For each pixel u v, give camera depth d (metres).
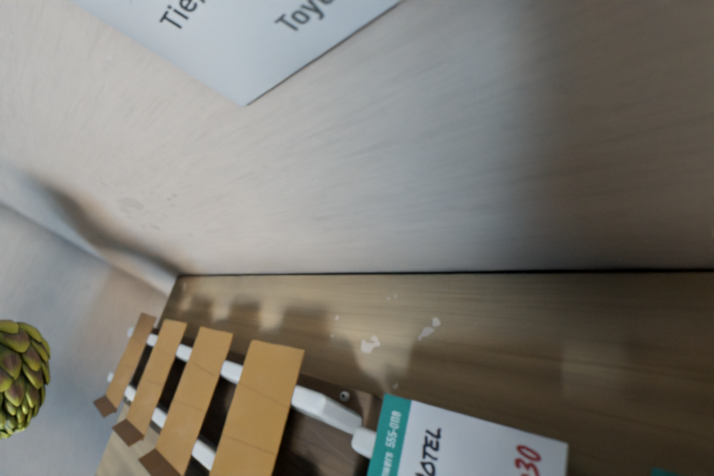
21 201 0.614
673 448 0.128
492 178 0.153
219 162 0.238
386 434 0.169
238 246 0.344
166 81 0.195
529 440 0.129
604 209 0.142
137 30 0.167
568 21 0.100
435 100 0.136
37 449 0.646
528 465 0.127
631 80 0.104
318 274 0.315
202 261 0.435
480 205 0.168
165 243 0.442
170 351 0.371
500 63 0.116
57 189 0.458
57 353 0.682
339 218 0.229
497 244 0.185
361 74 0.140
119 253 0.607
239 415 0.251
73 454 0.655
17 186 0.539
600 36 0.099
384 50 0.129
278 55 0.144
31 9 0.195
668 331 0.141
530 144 0.133
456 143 0.147
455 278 0.214
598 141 0.122
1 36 0.230
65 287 0.708
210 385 0.292
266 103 0.175
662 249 0.145
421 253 0.221
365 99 0.149
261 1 0.129
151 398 0.359
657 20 0.092
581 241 0.159
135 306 0.727
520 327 0.179
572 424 0.150
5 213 0.712
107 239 0.562
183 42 0.160
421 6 0.112
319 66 0.146
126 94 0.221
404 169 0.171
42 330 0.685
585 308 0.163
